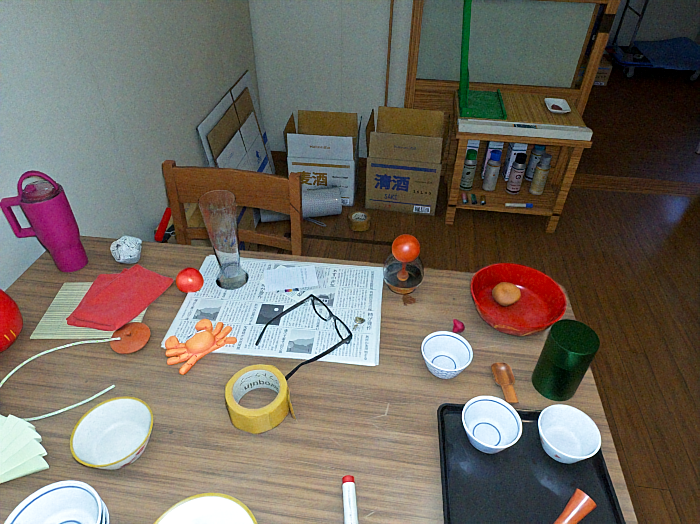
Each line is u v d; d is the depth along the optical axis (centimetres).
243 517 68.6
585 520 70.1
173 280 107.9
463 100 229.8
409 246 99.2
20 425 77.3
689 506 143.0
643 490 146.5
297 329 98.1
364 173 290.1
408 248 99.2
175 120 180.9
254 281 108.9
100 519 61.4
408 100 262.0
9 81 105.0
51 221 100.9
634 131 340.1
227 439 79.7
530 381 89.4
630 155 312.4
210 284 107.9
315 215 248.9
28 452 75.0
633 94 393.8
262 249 233.1
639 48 432.7
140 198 162.0
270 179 131.4
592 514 70.8
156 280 107.1
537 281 103.9
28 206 97.8
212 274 110.5
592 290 214.1
